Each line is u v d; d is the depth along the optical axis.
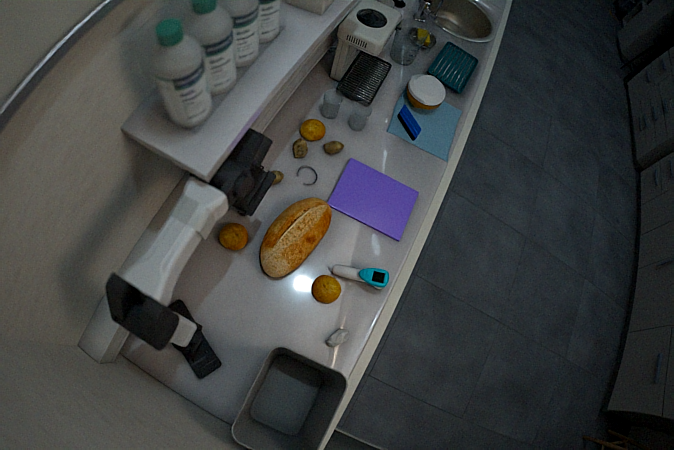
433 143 1.137
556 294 2.071
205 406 0.806
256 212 0.977
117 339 0.679
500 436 1.745
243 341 0.870
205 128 0.503
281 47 0.571
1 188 0.296
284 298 0.919
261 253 0.900
